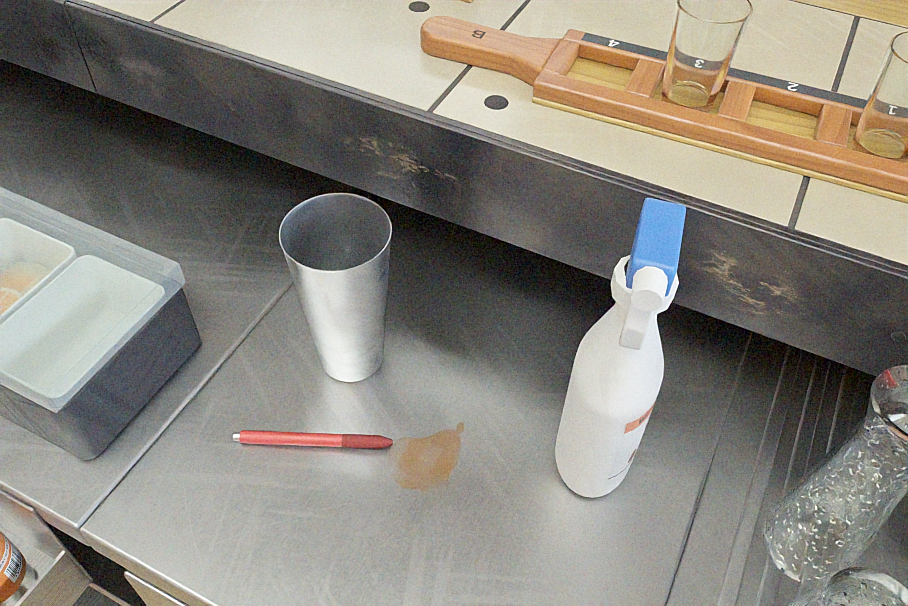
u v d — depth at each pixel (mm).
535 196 656
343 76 697
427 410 739
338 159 739
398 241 886
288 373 764
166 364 740
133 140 997
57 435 673
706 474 702
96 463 696
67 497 674
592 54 704
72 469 692
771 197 601
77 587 773
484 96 681
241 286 837
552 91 658
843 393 760
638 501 682
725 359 785
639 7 786
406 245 882
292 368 768
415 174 705
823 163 603
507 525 665
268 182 948
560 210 654
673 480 695
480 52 695
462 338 796
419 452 709
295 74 698
